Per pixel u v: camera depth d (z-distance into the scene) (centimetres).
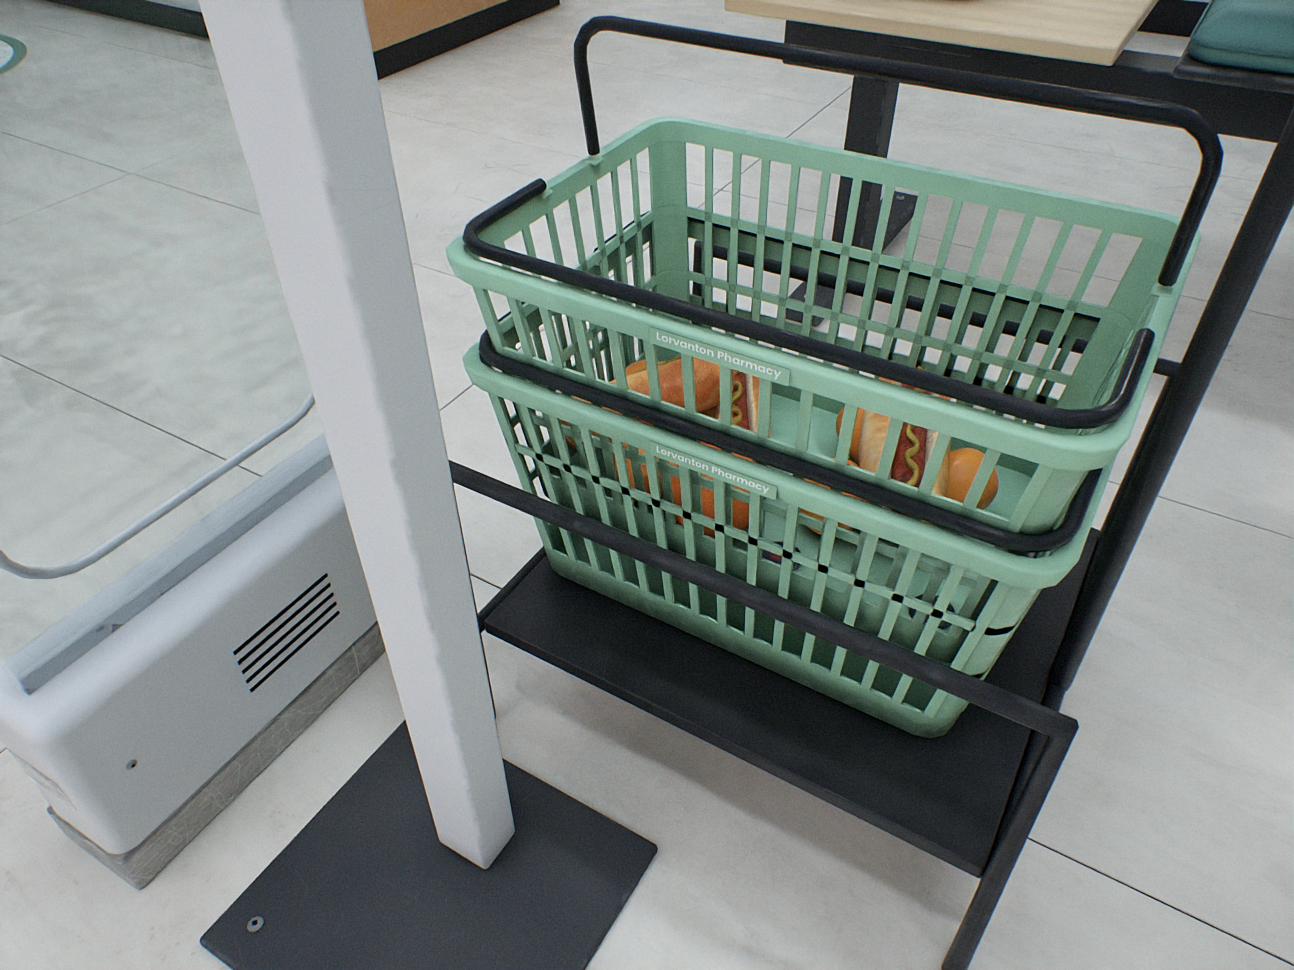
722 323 54.2
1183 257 55.6
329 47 36.5
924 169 72.0
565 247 158.2
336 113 37.8
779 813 79.8
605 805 80.5
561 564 81.0
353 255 41.1
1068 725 50.3
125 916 74.0
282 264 43.3
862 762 68.6
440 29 234.3
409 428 48.3
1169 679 90.0
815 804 80.4
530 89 217.3
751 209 168.5
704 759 83.8
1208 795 80.9
